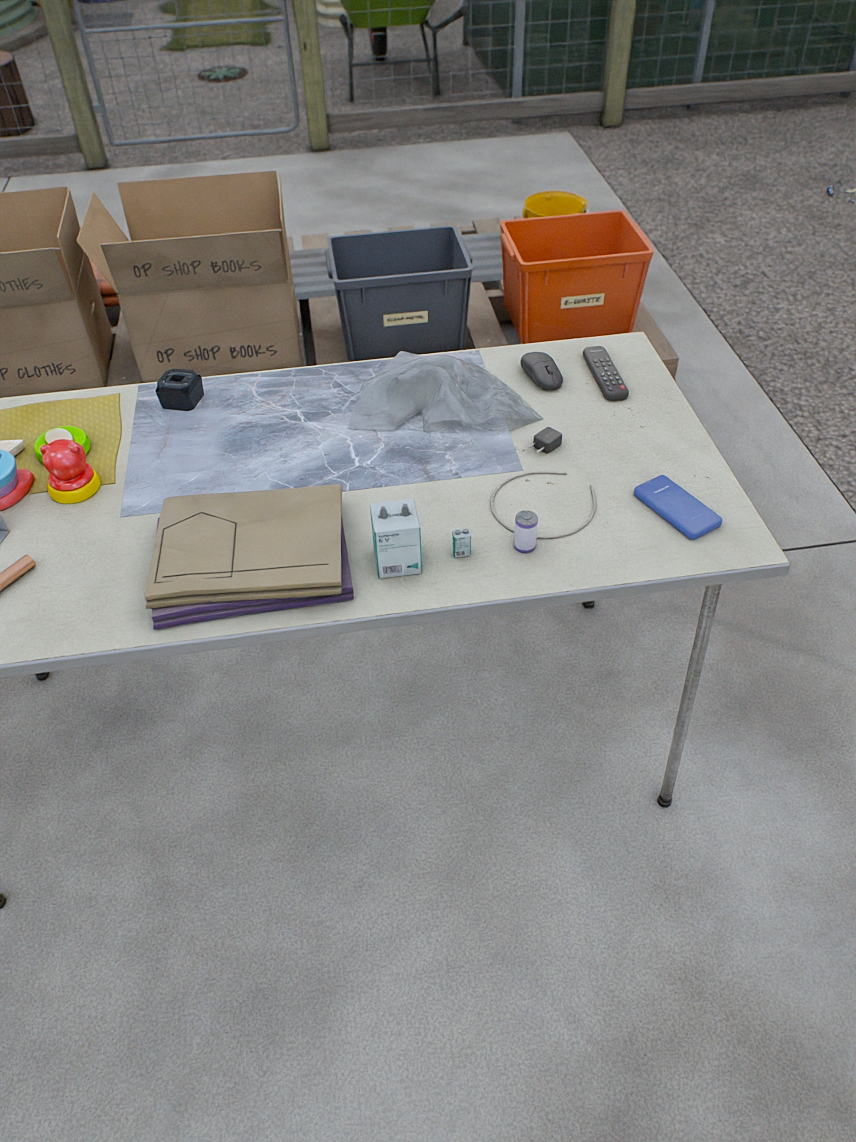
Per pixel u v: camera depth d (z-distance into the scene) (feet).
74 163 15.154
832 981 5.426
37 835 6.251
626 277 9.280
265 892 5.915
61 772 6.611
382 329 9.293
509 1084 5.073
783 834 6.118
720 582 4.461
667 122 15.841
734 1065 5.113
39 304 8.542
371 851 6.104
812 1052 5.151
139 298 8.644
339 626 4.261
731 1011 5.319
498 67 16.851
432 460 5.099
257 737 6.788
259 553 4.345
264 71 18.507
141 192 9.138
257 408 5.509
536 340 9.688
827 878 5.888
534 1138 4.882
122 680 7.211
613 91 15.294
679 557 4.495
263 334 9.082
